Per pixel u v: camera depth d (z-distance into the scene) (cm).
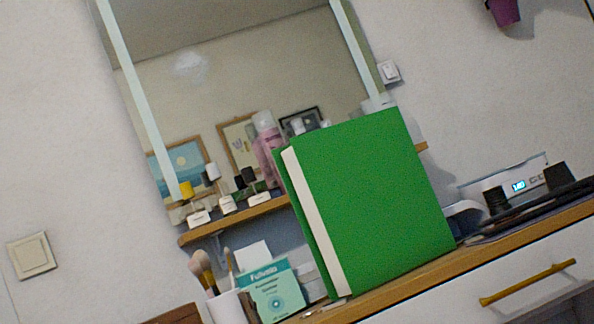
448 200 192.2
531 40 207.7
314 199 145.0
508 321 138.9
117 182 173.6
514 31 207.0
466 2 205.3
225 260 175.4
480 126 198.6
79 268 167.8
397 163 157.8
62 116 173.6
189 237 162.9
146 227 173.0
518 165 178.6
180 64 179.7
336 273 147.3
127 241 171.4
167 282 171.7
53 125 172.8
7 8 175.7
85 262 168.3
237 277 161.7
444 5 203.5
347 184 149.9
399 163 158.1
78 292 166.7
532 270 142.1
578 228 146.2
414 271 148.6
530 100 203.8
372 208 151.2
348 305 135.9
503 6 198.8
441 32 201.6
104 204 171.9
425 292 136.2
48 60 175.5
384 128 158.9
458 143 196.1
